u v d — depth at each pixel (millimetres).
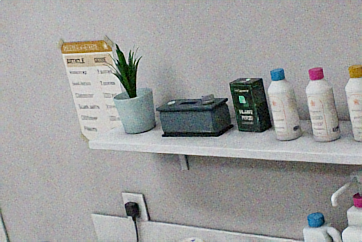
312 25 2001
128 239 2673
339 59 1985
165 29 2299
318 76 1884
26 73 2743
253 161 2256
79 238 2855
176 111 2176
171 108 2176
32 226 3007
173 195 2495
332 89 1895
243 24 2128
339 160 1826
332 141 1906
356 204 1950
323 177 2127
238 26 2140
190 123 2155
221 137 2110
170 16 2273
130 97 2308
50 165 2823
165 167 2477
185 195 2463
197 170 2399
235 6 2125
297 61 2062
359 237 1920
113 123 2555
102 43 2470
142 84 2424
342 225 2139
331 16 1961
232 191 2340
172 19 2272
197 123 2143
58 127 2730
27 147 2871
